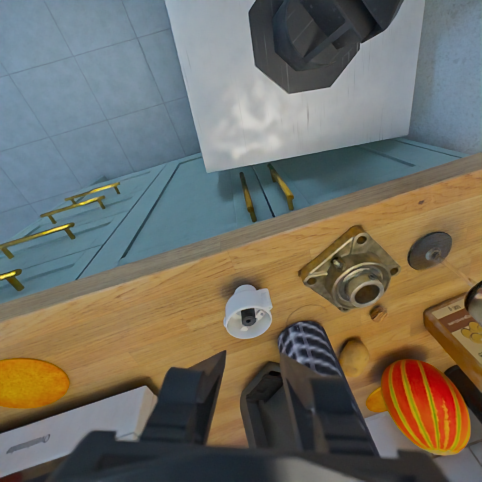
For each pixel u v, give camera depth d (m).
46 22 0.871
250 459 0.068
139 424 0.285
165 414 0.095
